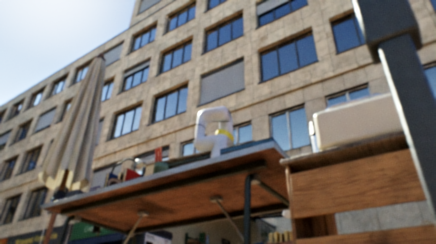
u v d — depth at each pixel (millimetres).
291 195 1006
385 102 986
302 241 919
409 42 640
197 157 5715
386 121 957
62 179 2588
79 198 1741
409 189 827
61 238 1798
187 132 13946
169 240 2743
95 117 2862
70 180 2796
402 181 845
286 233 3195
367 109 1004
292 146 10890
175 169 1426
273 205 1744
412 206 7993
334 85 10854
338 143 1003
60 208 1916
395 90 611
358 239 841
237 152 1272
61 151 2596
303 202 969
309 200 962
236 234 7814
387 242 801
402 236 790
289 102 11592
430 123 550
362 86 10386
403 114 582
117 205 1837
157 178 1487
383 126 954
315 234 1088
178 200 1734
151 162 6146
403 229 795
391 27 672
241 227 8099
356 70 10641
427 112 561
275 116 11873
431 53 9482
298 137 10918
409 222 7876
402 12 674
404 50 638
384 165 888
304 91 11440
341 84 10719
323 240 888
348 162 948
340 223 8772
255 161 1301
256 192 1599
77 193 1870
